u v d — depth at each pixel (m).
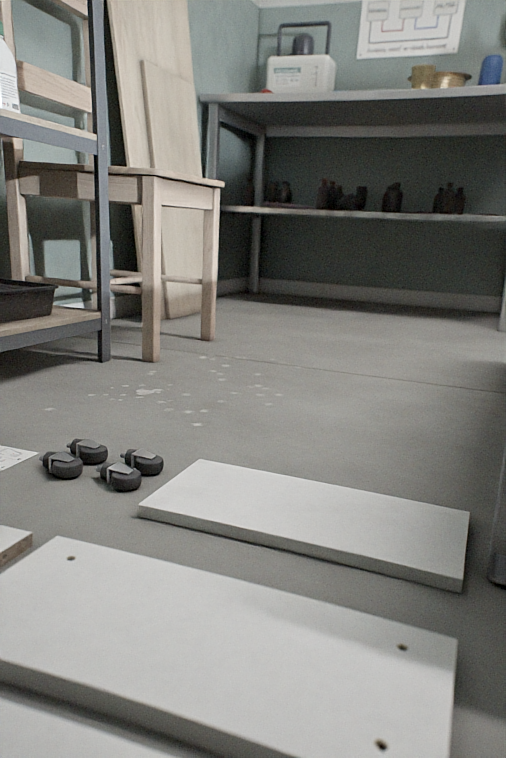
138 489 0.846
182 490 0.811
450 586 0.653
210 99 2.552
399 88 2.915
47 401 1.211
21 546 0.677
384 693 0.483
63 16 1.822
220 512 0.756
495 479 0.956
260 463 0.960
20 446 0.978
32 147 1.759
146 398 1.267
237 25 2.850
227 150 2.918
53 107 1.819
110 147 2.084
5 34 1.510
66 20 1.834
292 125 3.035
